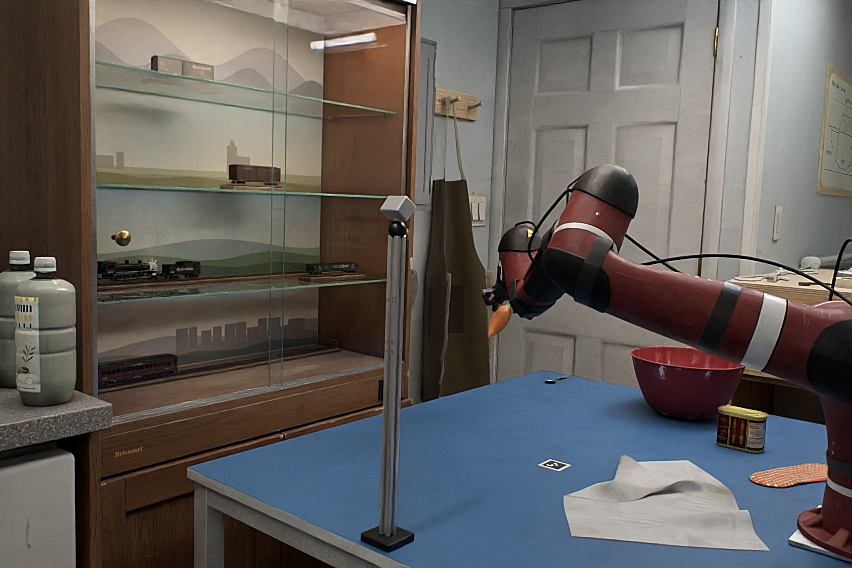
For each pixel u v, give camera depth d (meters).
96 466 1.237
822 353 0.997
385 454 1.153
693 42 2.480
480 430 1.761
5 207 1.577
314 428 1.842
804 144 2.777
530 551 1.152
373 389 2.022
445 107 2.705
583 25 2.726
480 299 2.776
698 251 2.508
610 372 2.739
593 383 2.276
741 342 1.031
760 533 1.247
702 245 2.496
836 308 1.099
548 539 1.196
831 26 2.924
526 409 1.958
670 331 1.076
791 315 1.019
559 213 2.834
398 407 1.147
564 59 2.785
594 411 1.962
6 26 1.526
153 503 1.519
